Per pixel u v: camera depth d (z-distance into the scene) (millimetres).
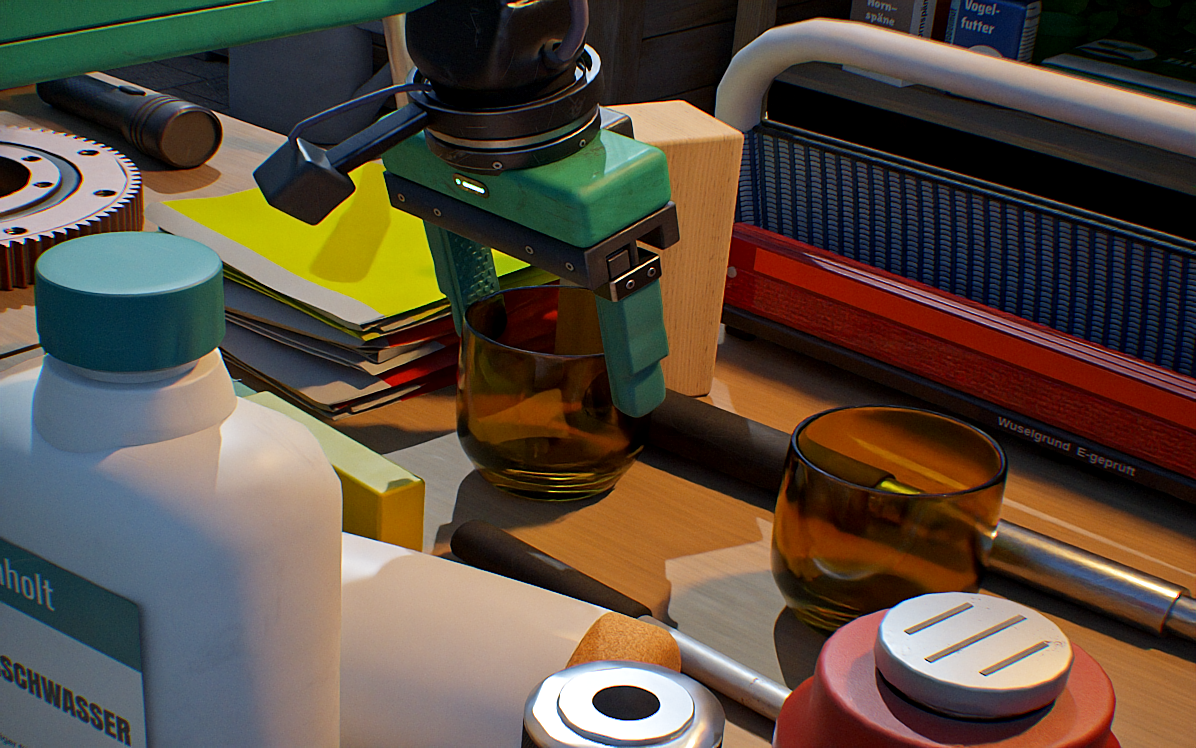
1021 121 2981
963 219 925
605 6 3074
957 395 895
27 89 1302
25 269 990
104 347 451
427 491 825
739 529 811
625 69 3140
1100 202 3323
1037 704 399
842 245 989
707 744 511
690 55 3272
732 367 958
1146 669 729
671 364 905
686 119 869
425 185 759
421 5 633
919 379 908
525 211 719
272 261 912
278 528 463
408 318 886
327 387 883
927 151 3521
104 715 488
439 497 821
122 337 450
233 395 483
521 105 697
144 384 463
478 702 592
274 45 3289
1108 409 844
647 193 718
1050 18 3269
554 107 696
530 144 708
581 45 705
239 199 991
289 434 478
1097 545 815
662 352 769
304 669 492
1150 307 884
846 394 937
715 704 527
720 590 766
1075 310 916
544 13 684
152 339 452
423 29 698
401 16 1109
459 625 603
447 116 699
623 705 533
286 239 945
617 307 740
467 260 811
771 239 956
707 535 805
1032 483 863
